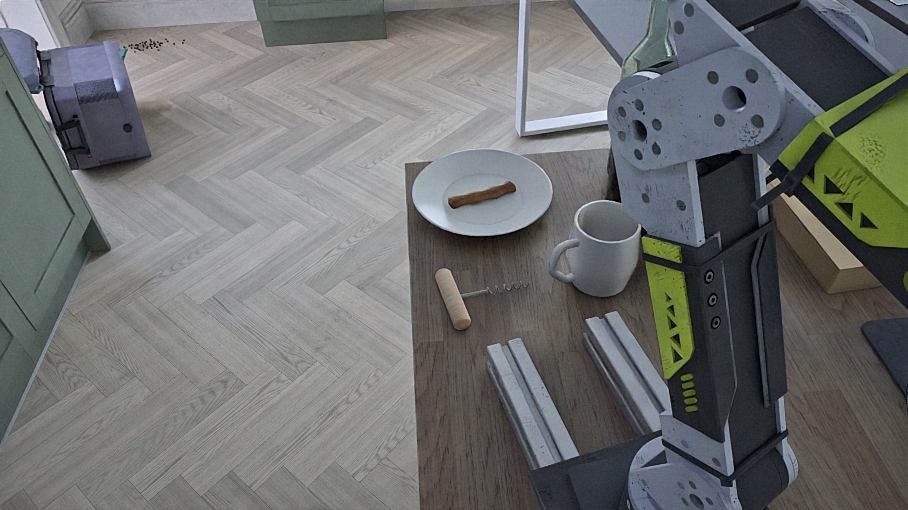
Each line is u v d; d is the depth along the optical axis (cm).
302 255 223.5
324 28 329.0
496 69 309.6
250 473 167.0
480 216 94.5
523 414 67.0
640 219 38.9
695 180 34.7
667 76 32.1
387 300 207.6
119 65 254.3
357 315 203.6
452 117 281.4
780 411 43.7
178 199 247.4
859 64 29.6
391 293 209.7
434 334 80.0
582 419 71.0
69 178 205.7
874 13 177.3
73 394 186.0
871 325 78.3
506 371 70.9
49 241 193.7
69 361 194.4
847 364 75.0
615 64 309.4
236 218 238.4
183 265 221.9
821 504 63.6
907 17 170.4
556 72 305.8
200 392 185.1
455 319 79.2
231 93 301.6
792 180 28.1
